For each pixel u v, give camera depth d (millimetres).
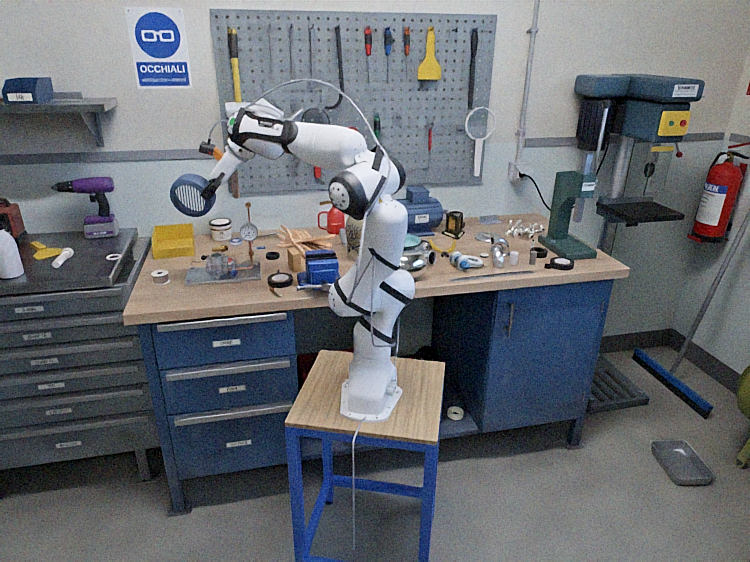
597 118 2319
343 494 2160
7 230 2023
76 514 2056
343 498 2141
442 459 2345
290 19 2046
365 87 2211
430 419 1518
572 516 2073
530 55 2307
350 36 2119
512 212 2626
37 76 1951
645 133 2230
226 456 1985
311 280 1756
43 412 1964
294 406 1565
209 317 1717
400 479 2236
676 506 2123
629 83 2269
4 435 1937
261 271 1961
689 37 2464
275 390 1916
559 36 2325
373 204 1260
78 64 1965
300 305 1773
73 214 2171
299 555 1721
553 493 2176
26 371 1887
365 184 1261
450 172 2448
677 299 3106
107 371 1927
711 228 2680
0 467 2015
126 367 1938
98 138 2059
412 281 1509
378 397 1509
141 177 2173
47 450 2030
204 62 2055
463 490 2186
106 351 1923
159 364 1771
